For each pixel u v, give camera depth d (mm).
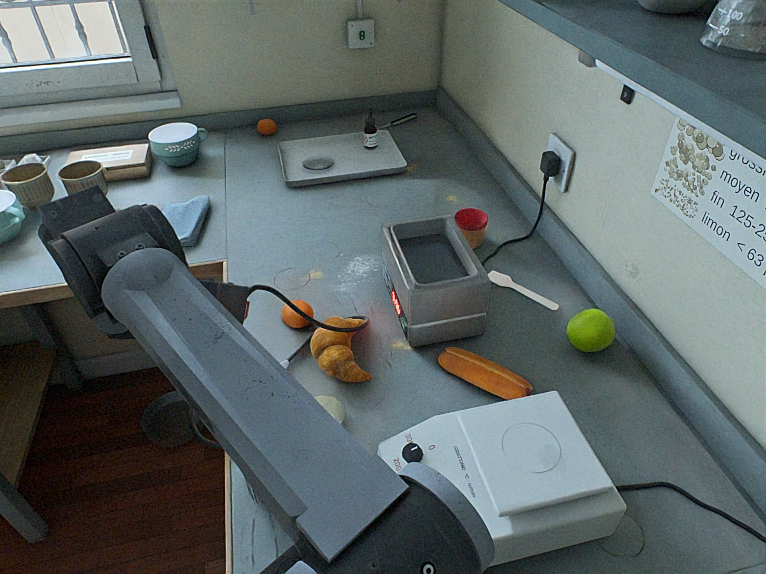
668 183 746
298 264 1060
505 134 1240
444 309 830
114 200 1261
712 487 687
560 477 599
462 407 790
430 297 807
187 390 291
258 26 1420
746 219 630
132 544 1549
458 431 670
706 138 668
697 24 507
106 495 1667
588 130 916
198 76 1463
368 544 235
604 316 834
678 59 434
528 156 1146
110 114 1462
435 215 1184
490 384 790
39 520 1549
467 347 881
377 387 821
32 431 1595
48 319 1811
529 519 583
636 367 841
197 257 1084
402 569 228
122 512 1623
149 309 323
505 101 1212
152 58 1431
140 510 1627
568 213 1024
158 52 1445
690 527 648
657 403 788
